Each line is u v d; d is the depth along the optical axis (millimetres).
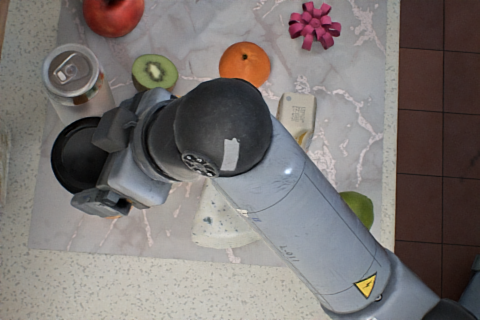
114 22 1008
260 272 983
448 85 2015
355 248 732
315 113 936
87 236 989
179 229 994
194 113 641
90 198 793
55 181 1006
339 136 1028
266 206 677
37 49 1052
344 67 1052
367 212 948
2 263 980
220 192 681
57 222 993
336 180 1013
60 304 969
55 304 969
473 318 810
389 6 1076
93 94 921
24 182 1006
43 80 907
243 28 1063
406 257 1903
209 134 635
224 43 1057
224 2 1072
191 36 1059
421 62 2030
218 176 679
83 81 912
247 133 639
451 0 2075
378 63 1054
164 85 997
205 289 976
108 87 964
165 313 968
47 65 917
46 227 991
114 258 984
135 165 738
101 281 977
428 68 2026
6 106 1031
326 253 717
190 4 1071
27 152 1016
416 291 777
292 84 1045
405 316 771
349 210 736
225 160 643
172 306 971
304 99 927
